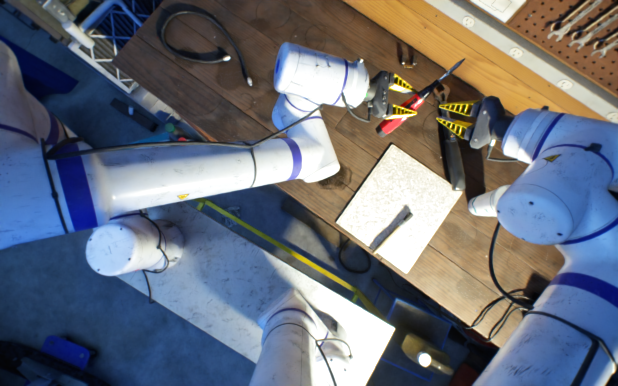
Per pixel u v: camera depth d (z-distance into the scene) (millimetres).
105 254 829
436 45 972
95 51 1285
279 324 714
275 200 1934
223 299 1090
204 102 1018
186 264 1105
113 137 1979
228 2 1064
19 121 370
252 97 1021
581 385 324
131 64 1034
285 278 1100
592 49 695
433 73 1035
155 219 1124
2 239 339
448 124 660
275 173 587
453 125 651
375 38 1050
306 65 559
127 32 1362
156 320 1840
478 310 940
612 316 354
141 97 1595
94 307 1848
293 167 612
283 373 454
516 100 959
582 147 425
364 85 608
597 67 722
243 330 1077
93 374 1801
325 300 1091
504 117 554
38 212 346
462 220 974
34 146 368
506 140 531
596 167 406
